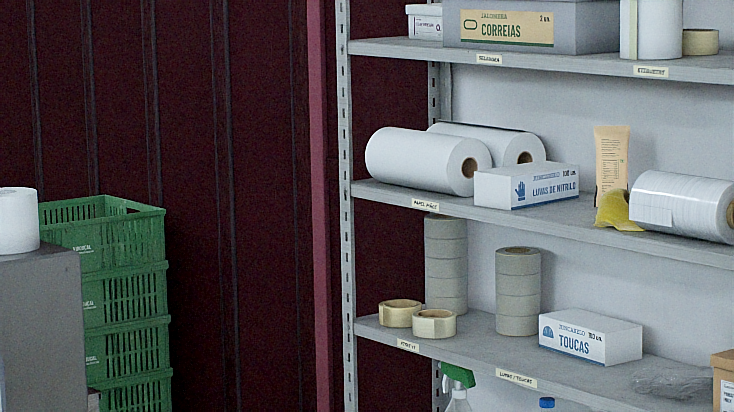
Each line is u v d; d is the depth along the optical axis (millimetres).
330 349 4670
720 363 3083
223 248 5228
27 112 6274
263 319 5034
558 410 3907
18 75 6268
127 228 5124
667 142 3527
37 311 2904
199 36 5194
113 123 5641
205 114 5230
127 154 5631
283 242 4951
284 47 4839
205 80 5209
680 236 3166
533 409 3978
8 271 2860
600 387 3360
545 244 3874
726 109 3386
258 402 5094
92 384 5107
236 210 5022
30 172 6314
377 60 4346
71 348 2954
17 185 6359
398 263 4378
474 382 3773
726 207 3042
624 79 3607
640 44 3144
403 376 4420
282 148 4899
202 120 5239
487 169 3575
